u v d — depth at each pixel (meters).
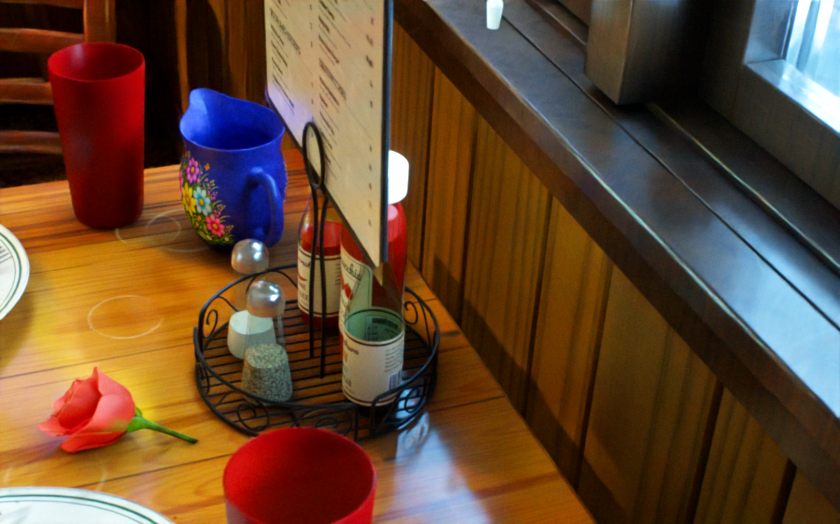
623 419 1.084
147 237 1.248
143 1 3.038
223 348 1.106
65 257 1.212
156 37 3.020
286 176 1.214
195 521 0.933
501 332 1.307
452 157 1.361
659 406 1.022
